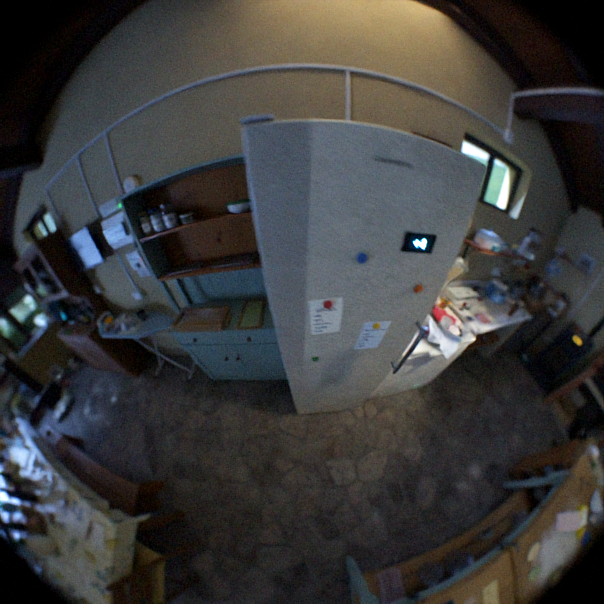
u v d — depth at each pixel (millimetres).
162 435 1093
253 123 190
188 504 680
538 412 741
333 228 332
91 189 532
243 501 779
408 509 635
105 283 1056
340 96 472
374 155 230
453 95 341
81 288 897
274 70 369
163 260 964
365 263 392
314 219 318
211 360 1323
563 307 747
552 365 837
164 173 643
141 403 1305
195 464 955
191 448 1057
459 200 268
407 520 570
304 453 1098
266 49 279
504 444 720
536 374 1017
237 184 762
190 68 278
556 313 856
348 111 520
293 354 638
